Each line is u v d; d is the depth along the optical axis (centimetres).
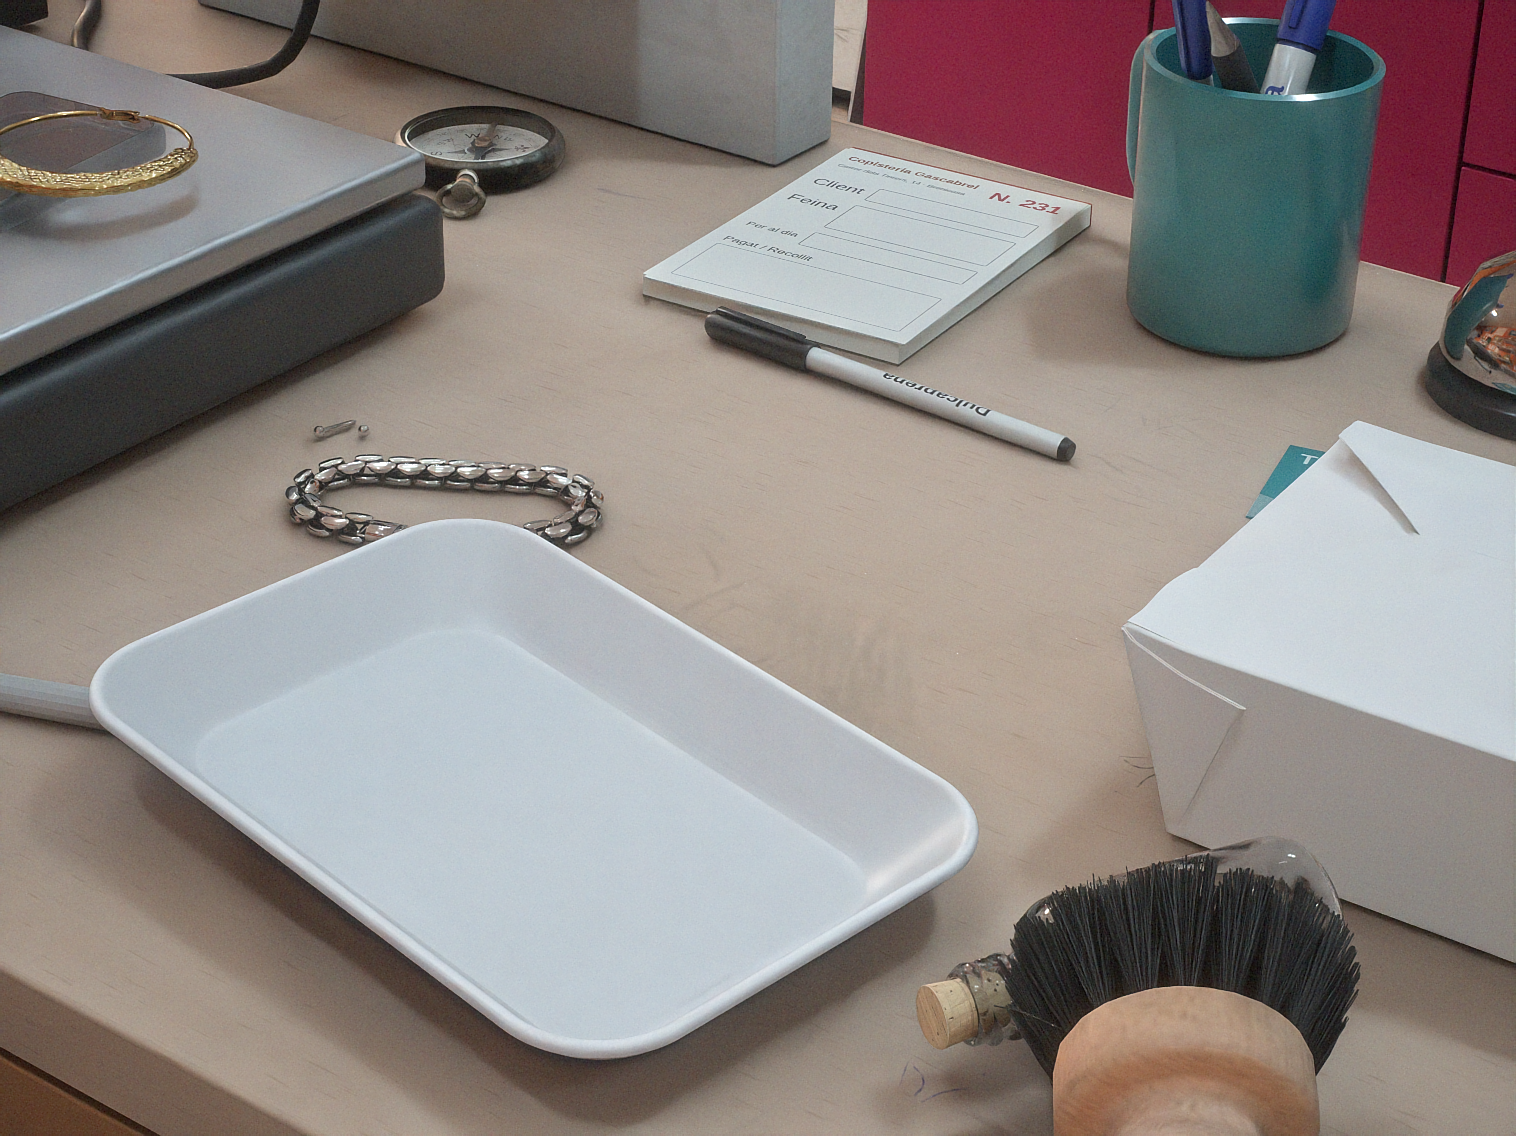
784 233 109.6
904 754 80.8
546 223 112.5
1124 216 114.2
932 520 92.5
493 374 101.0
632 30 119.2
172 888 74.8
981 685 84.0
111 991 71.1
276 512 92.1
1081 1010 63.4
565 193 115.1
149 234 95.2
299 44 122.2
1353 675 72.1
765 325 102.0
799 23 115.9
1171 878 63.1
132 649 78.4
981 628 86.8
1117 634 86.7
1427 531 76.7
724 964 72.0
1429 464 80.3
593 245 110.8
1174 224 101.7
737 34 116.1
